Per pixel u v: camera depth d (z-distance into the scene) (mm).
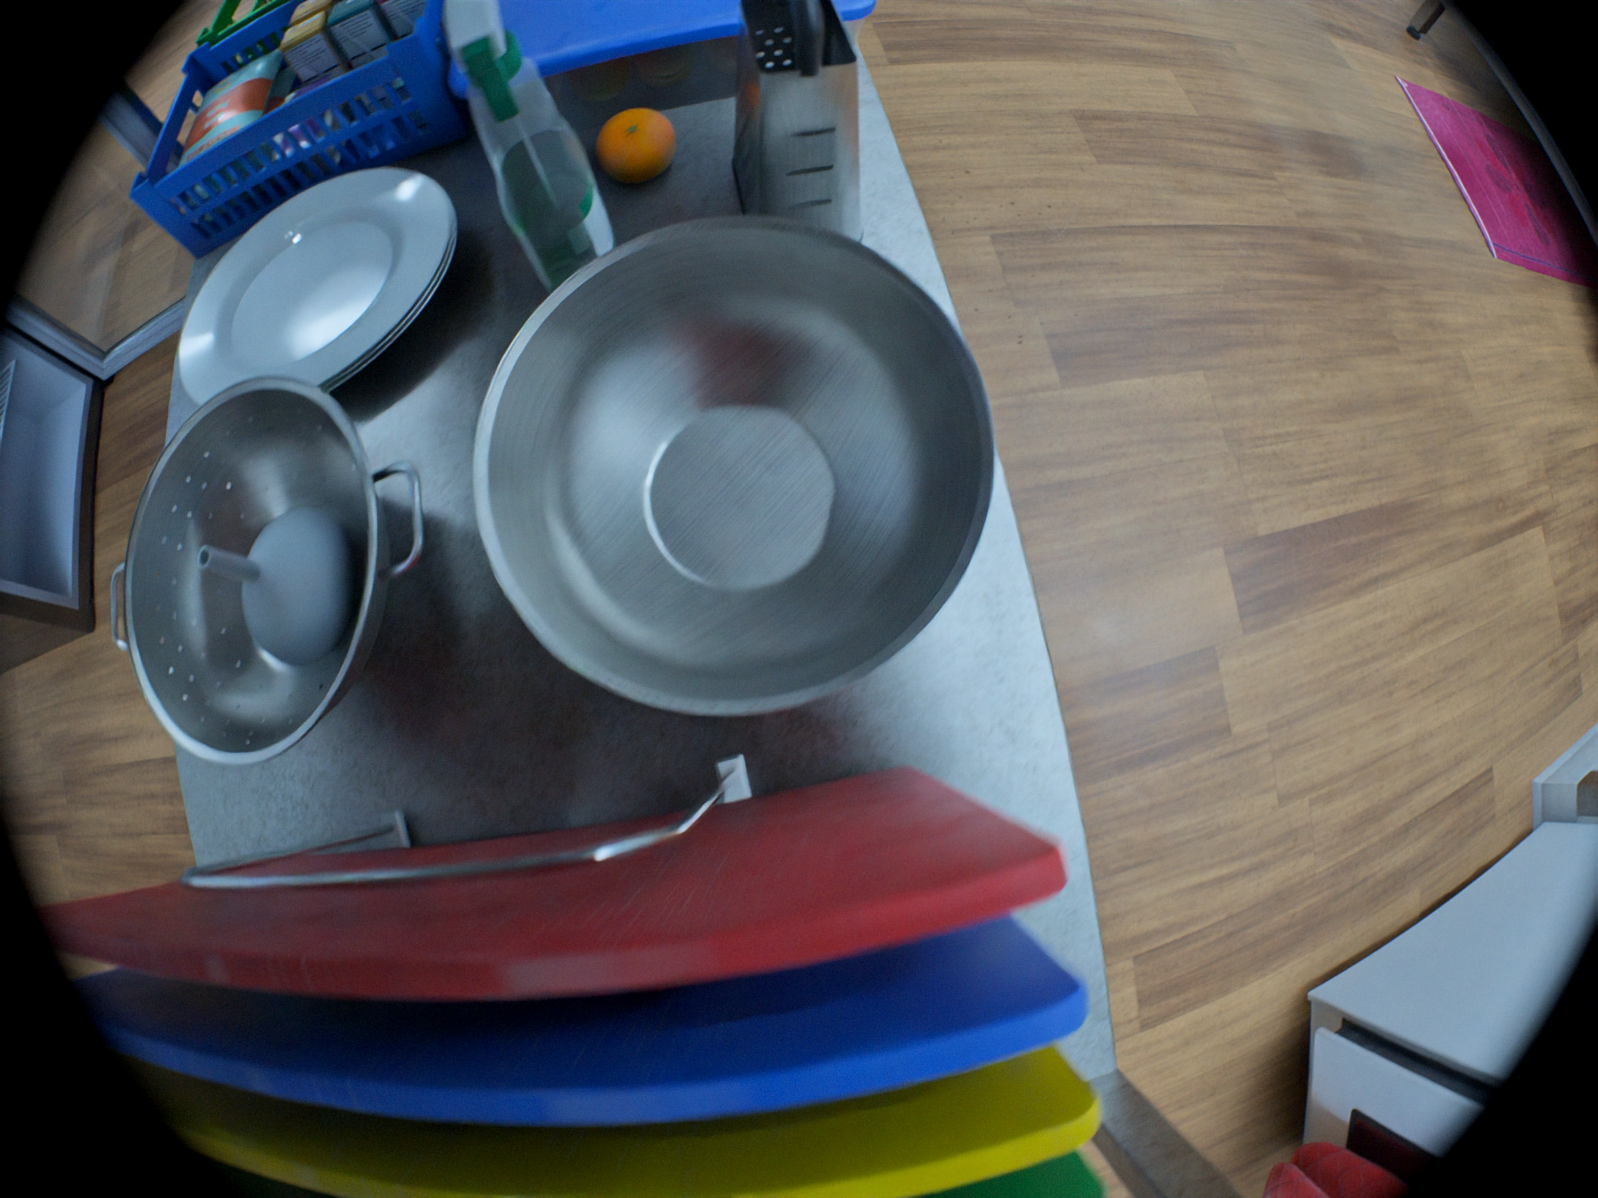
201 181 444
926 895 169
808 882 202
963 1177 155
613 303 428
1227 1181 266
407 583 493
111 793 679
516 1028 205
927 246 543
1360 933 696
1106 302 813
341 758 471
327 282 511
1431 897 702
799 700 365
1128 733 735
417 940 182
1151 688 743
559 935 180
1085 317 809
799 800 397
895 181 553
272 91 499
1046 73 877
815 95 380
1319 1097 541
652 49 468
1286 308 825
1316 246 847
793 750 482
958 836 220
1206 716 739
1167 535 770
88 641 713
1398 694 747
